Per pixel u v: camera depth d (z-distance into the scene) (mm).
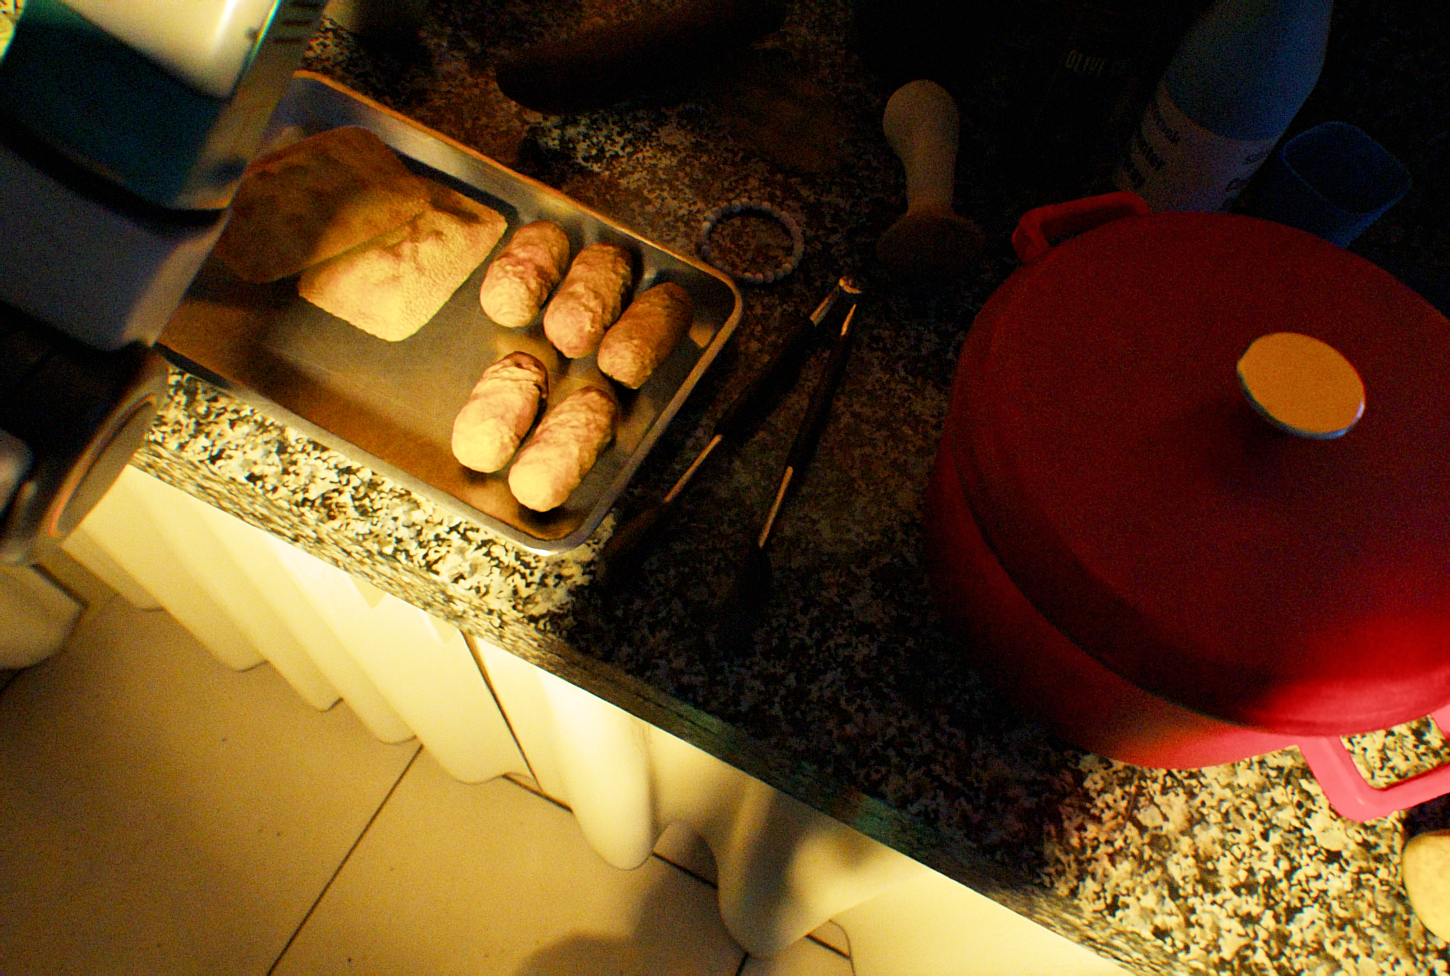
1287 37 505
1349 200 623
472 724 1125
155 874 1302
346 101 630
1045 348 441
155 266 369
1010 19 770
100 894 1287
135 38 340
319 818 1352
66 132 346
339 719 1413
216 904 1294
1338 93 648
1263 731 397
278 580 902
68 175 354
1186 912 483
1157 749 466
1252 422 426
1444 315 666
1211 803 509
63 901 1280
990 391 429
